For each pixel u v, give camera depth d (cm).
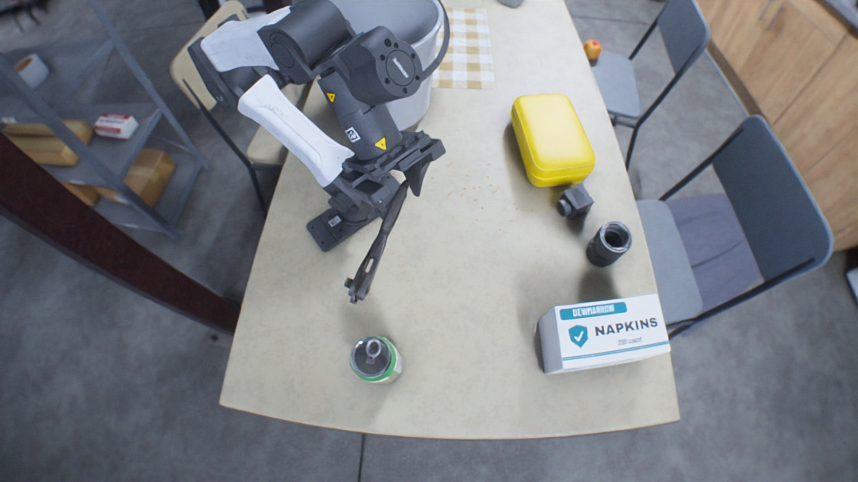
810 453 76.3
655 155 167.6
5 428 81.9
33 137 112.1
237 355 52.5
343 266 63.3
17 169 42.6
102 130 118.7
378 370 42.7
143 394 101.2
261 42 36.9
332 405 48.2
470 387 50.0
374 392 49.7
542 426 45.5
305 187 74.1
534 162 68.5
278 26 33.8
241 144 178.4
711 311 75.7
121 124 118.3
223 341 116.3
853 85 106.0
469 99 89.0
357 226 67.2
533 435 44.8
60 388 96.8
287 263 63.6
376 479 90.0
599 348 44.0
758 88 167.7
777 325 109.0
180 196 146.9
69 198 53.6
